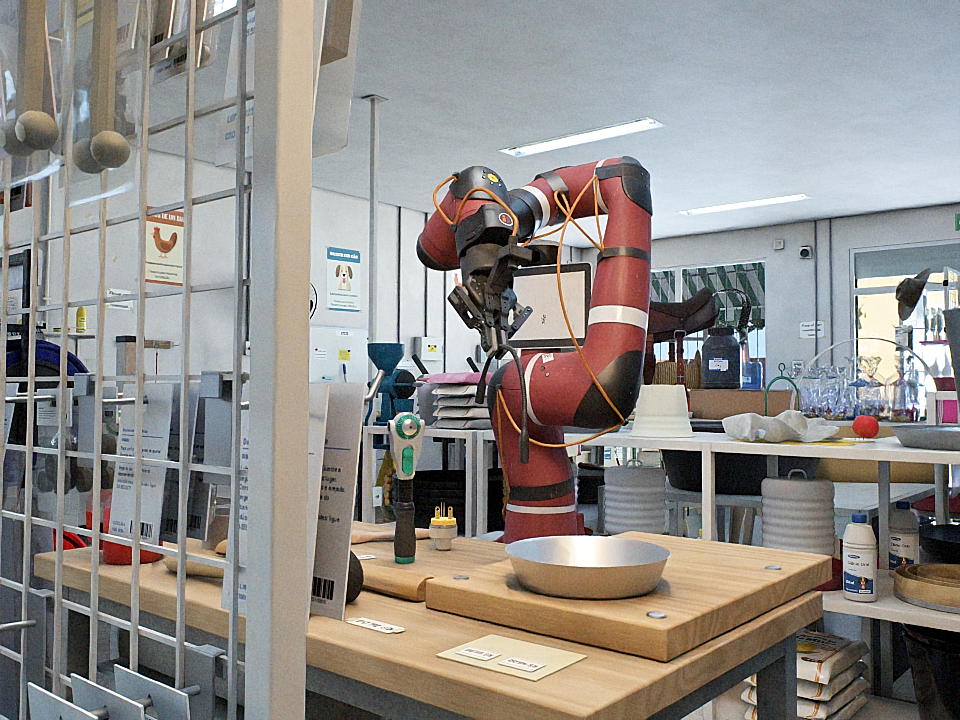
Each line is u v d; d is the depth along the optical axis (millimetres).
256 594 419
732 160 7038
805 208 8879
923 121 5997
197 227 7089
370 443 3009
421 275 9109
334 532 500
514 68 5042
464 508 2832
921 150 6720
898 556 2209
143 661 1163
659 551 907
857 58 4866
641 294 1536
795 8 4233
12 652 628
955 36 4558
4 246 649
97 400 548
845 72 5081
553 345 1672
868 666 2383
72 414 716
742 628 837
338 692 815
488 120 6019
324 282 8101
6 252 650
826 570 1034
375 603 927
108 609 1100
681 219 9481
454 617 872
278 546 415
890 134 6305
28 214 6070
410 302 8973
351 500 495
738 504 2638
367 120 6032
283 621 416
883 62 4924
